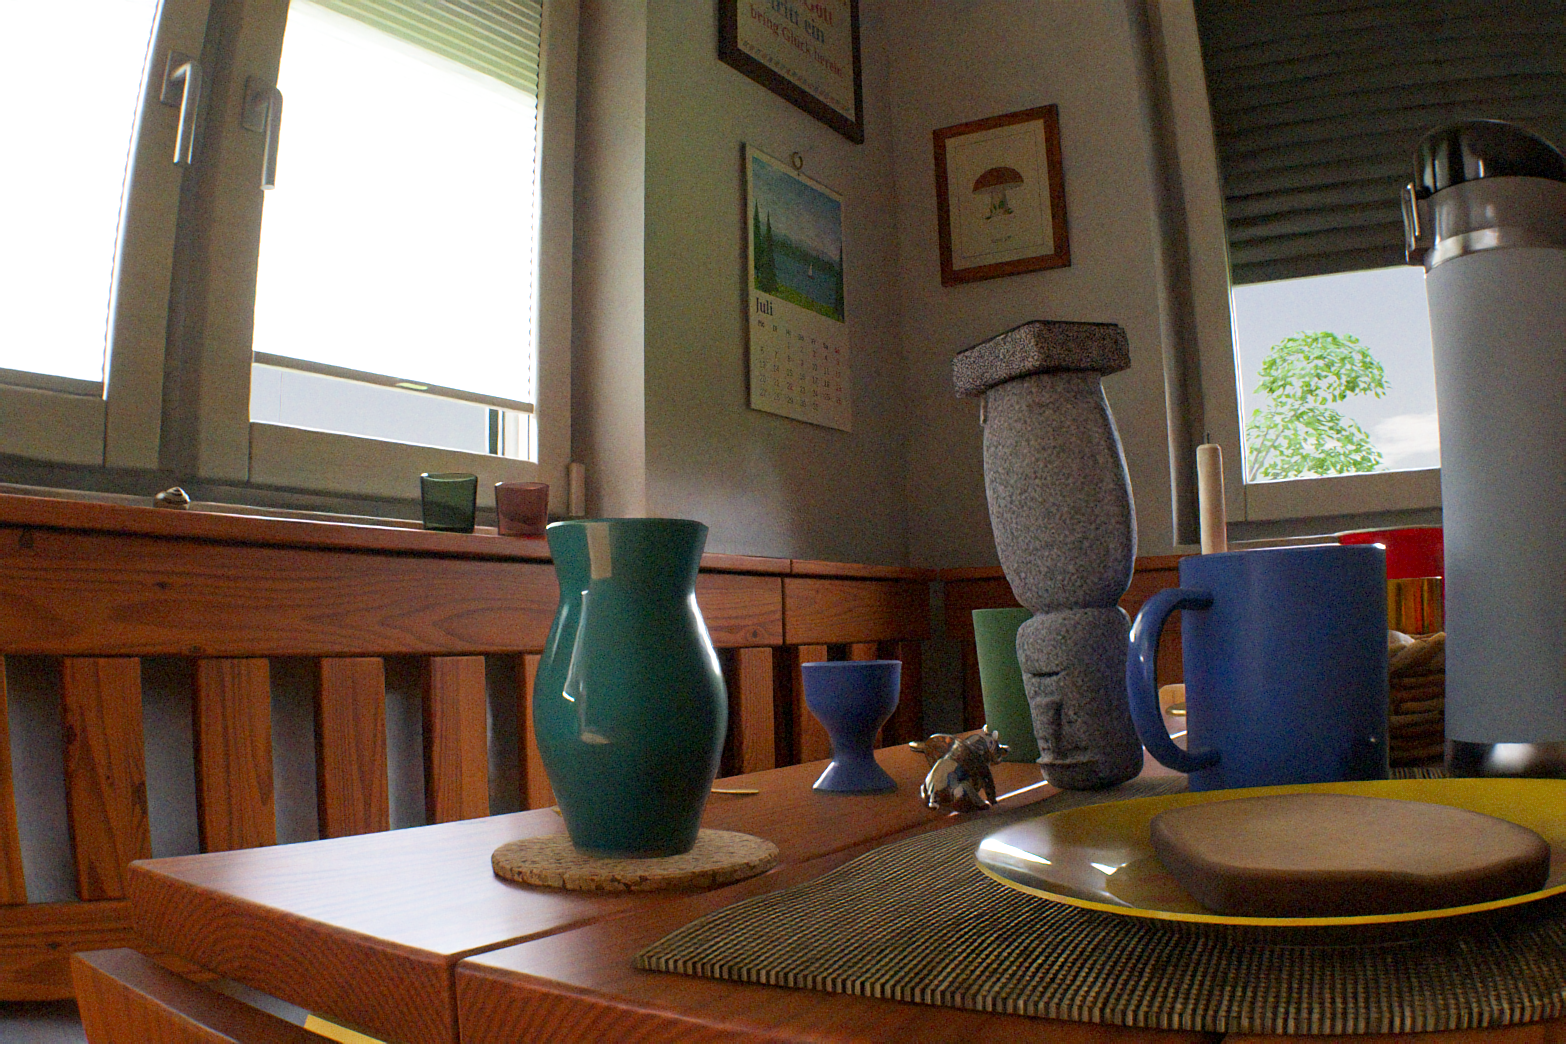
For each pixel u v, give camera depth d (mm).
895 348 2323
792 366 1981
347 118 1389
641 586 389
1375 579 423
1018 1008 224
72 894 918
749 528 1871
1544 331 394
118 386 1106
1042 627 533
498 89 1619
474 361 1557
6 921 760
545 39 1690
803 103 2064
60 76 1040
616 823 380
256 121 1250
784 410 1951
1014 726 685
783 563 1739
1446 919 197
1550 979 183
